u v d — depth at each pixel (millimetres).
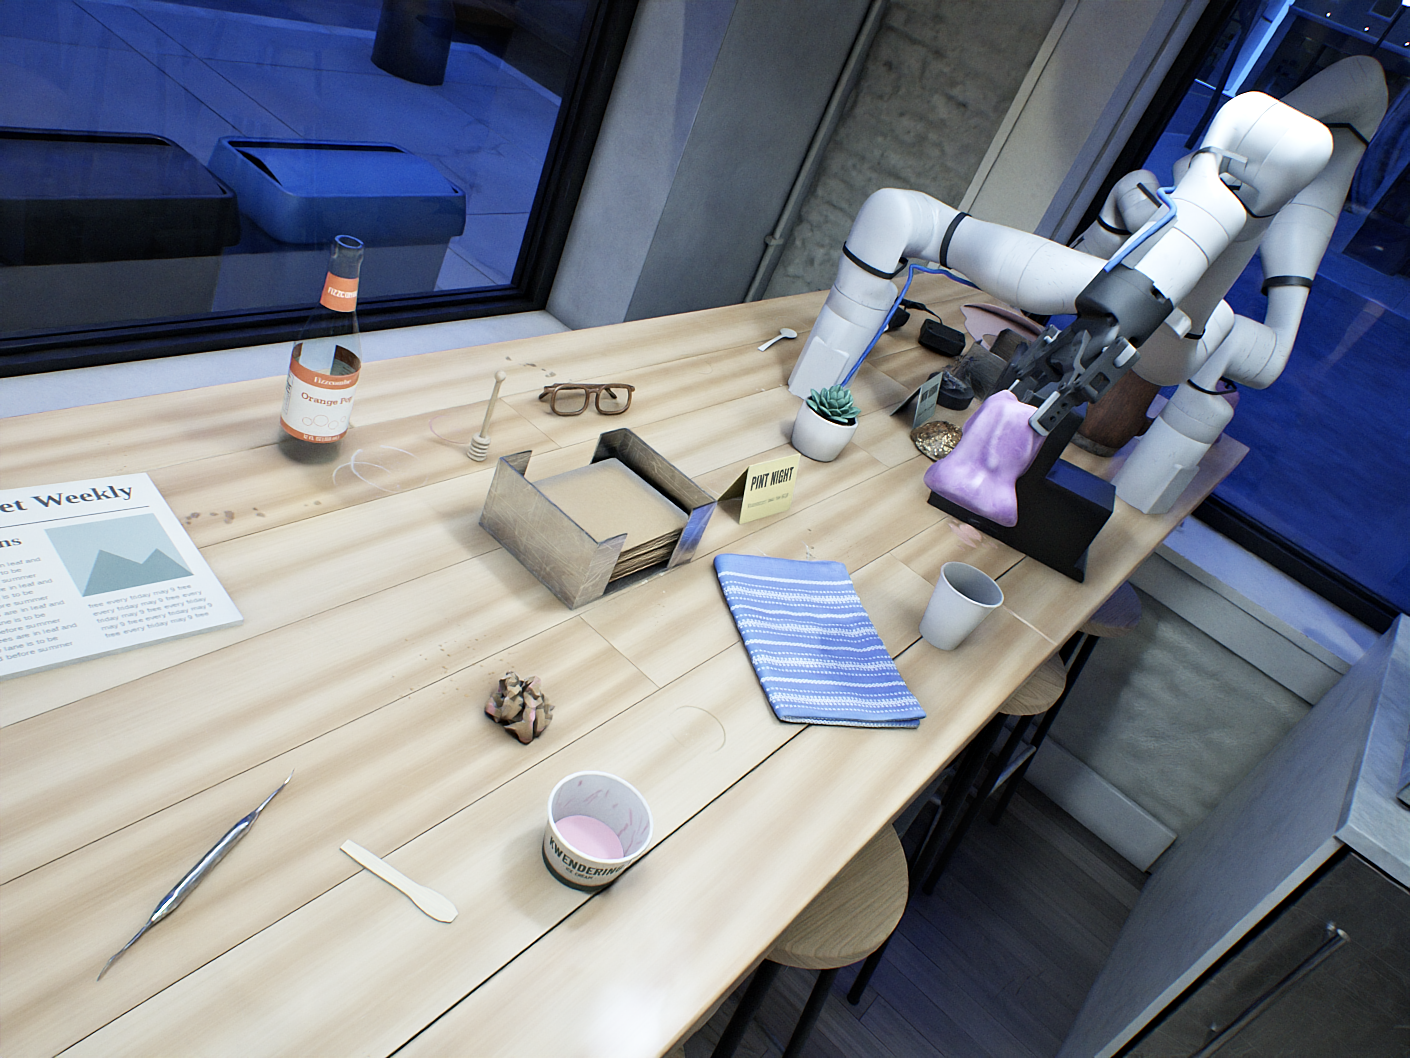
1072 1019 2195
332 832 725
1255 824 1988
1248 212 995
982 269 1380
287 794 736
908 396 1764
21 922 610
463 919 708
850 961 1204
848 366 1565
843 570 1193
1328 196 1580
